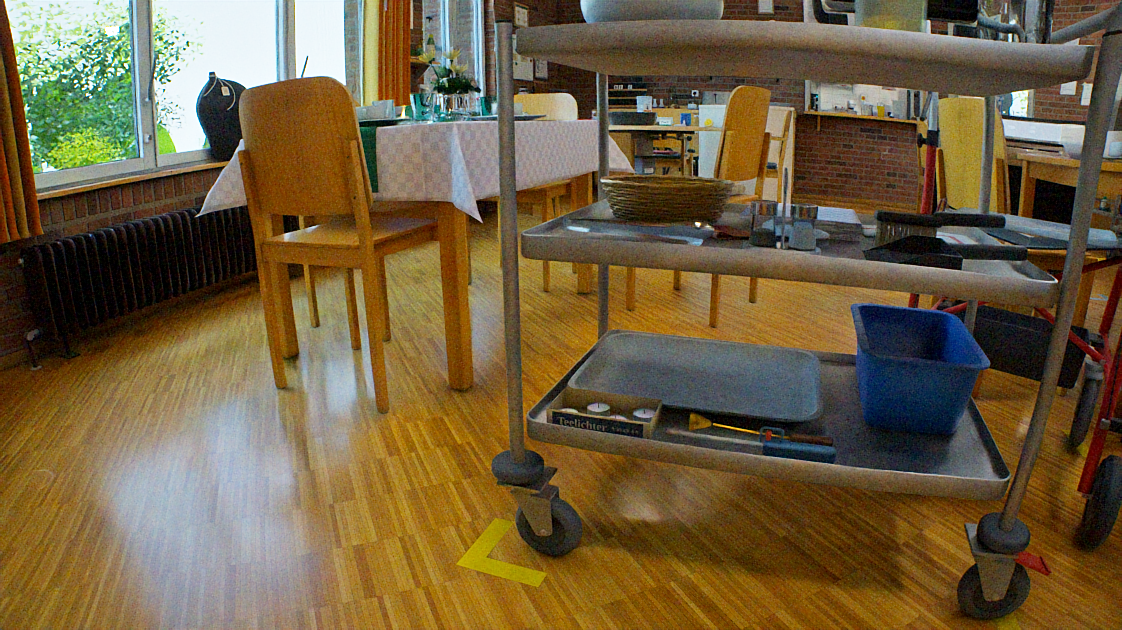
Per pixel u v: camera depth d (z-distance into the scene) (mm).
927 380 894
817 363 1200
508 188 912
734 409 1062
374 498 1276
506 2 5566
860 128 5817
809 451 874
